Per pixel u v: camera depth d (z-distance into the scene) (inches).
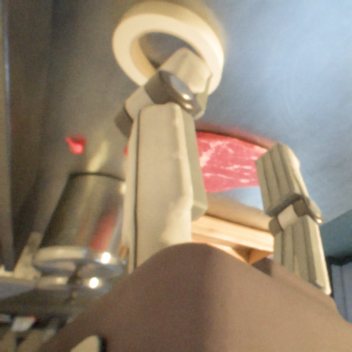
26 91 12.60
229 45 14.06
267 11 12.84
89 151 19.77
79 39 13.32
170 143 2.27
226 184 23.13
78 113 16.95
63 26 12.79
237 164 20.89
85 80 15.14
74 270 20.39
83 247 19.30
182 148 2.28
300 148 20.99
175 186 1.98
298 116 18.32
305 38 14.01
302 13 13.01
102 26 12.90
